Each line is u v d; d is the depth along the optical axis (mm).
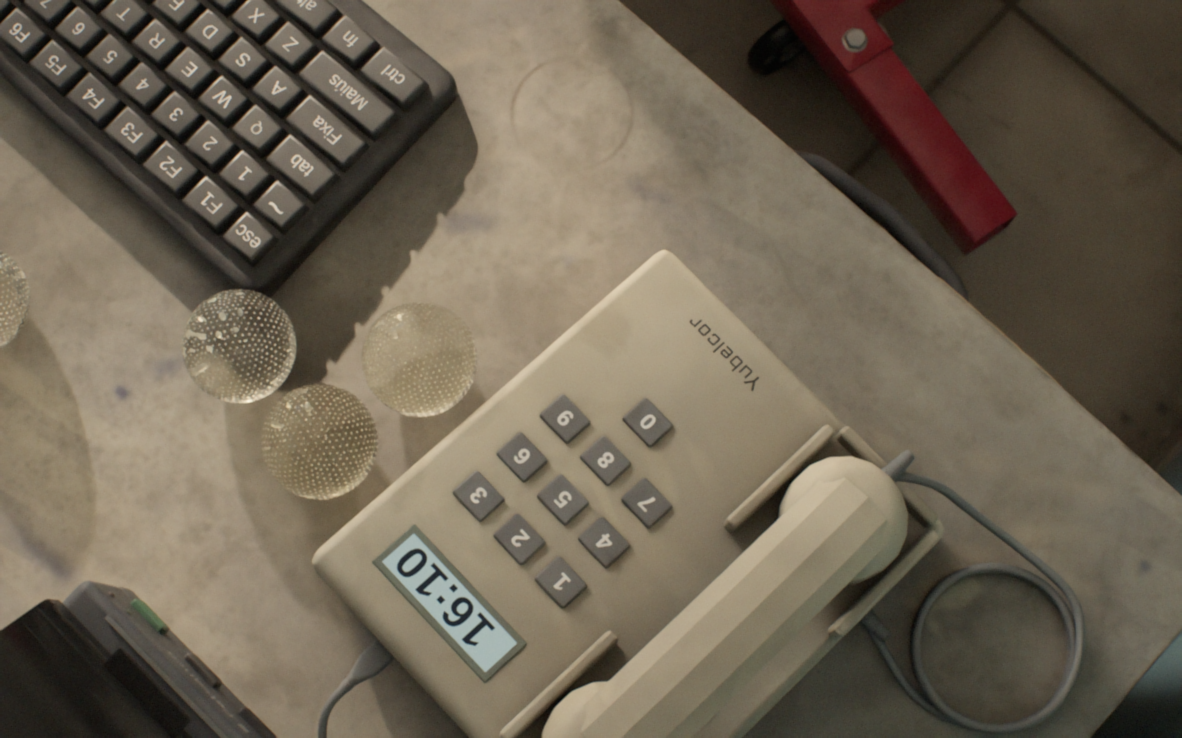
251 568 702
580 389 679
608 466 668
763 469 675
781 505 661
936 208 1391
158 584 702
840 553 625
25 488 712
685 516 667
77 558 705
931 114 1380
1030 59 1520
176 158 712
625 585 656
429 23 746
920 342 712
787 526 627
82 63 729
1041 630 687
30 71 728
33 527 708
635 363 684
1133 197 1492
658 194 728
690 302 694
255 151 717
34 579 704
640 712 601
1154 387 1459
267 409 715
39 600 702
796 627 618
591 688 620
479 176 732
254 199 714
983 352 710
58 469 713
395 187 732
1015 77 1517
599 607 653
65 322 725
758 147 730
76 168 739
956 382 708
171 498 709
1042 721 680
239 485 709
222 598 700
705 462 674
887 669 686
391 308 722
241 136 715
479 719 636
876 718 682
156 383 719
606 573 657
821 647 656
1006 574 690
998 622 688
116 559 705
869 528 634
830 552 624
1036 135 1506
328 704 668
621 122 734
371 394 715
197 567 703
